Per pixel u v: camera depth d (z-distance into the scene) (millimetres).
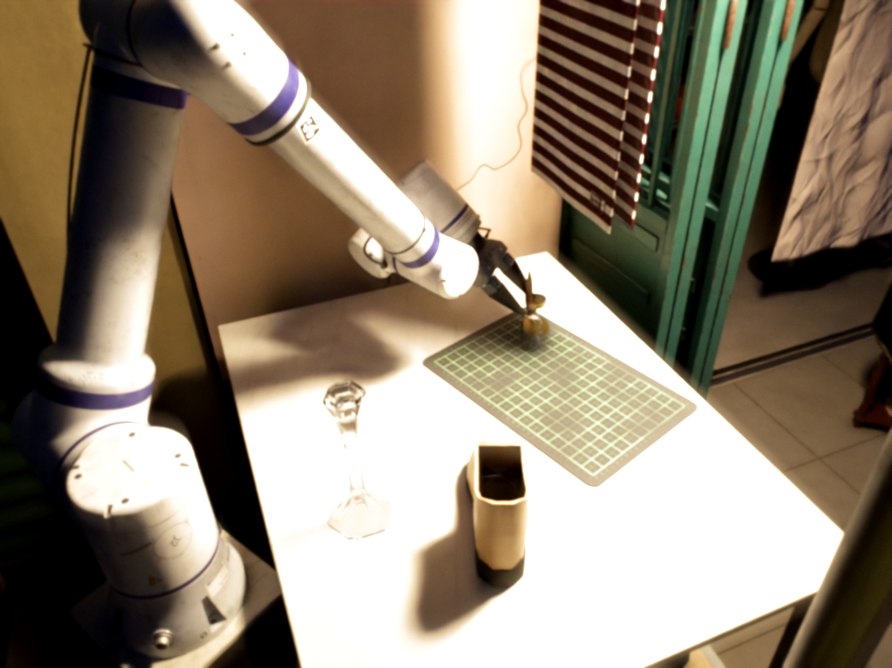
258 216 1540
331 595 1009
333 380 1395
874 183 2556
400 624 971
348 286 1721
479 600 999
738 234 1559
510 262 1488
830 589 412
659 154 1481
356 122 1511
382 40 1441
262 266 1607
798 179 2438
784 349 2686
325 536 1092
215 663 1149
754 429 2349
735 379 2556
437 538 1086
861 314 2869
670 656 930
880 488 361
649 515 1114
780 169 4032
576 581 1021
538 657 930
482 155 1669
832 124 2343
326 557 1061
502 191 1743
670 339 1662
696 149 1385
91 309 975
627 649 937
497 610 986
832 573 408
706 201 1572
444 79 1535
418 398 1347
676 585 1013
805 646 444
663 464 1200
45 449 1009
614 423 1279
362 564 1050
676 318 1629
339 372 1414
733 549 1060
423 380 1390
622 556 1054
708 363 1766
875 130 2449
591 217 1313
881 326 233
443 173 1655
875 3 2142
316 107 959
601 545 1070
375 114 1518
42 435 1015
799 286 3023
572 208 1833
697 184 1438
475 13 1484
